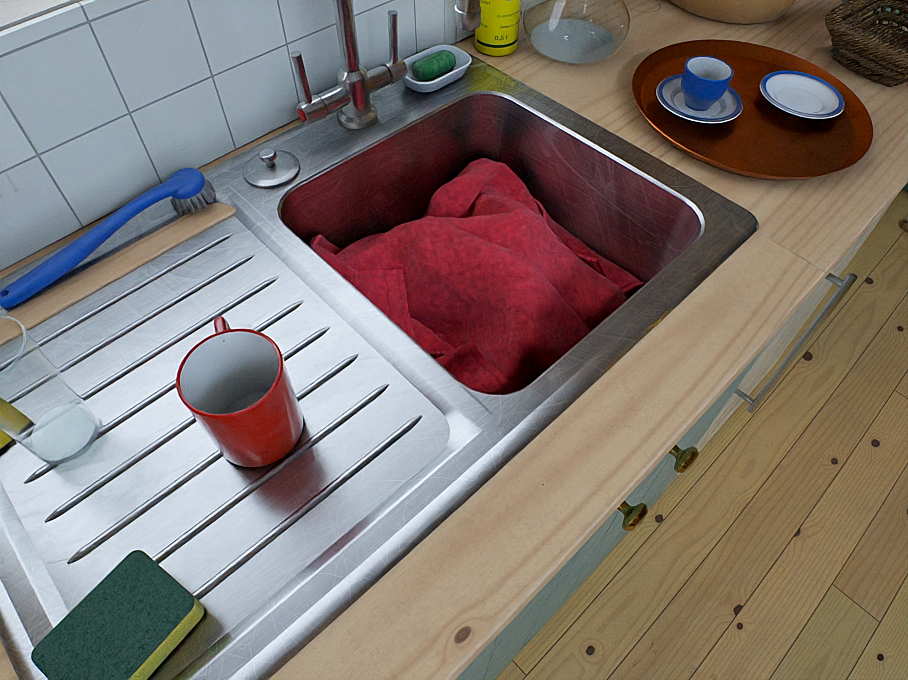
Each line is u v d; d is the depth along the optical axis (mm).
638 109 818
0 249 622
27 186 605
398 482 507
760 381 1628
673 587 1313
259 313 611
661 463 768
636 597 1301
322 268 638
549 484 503
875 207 709
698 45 898
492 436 526
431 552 469
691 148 764
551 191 864
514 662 1225
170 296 623
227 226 684
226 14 645
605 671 1215
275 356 488
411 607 445
